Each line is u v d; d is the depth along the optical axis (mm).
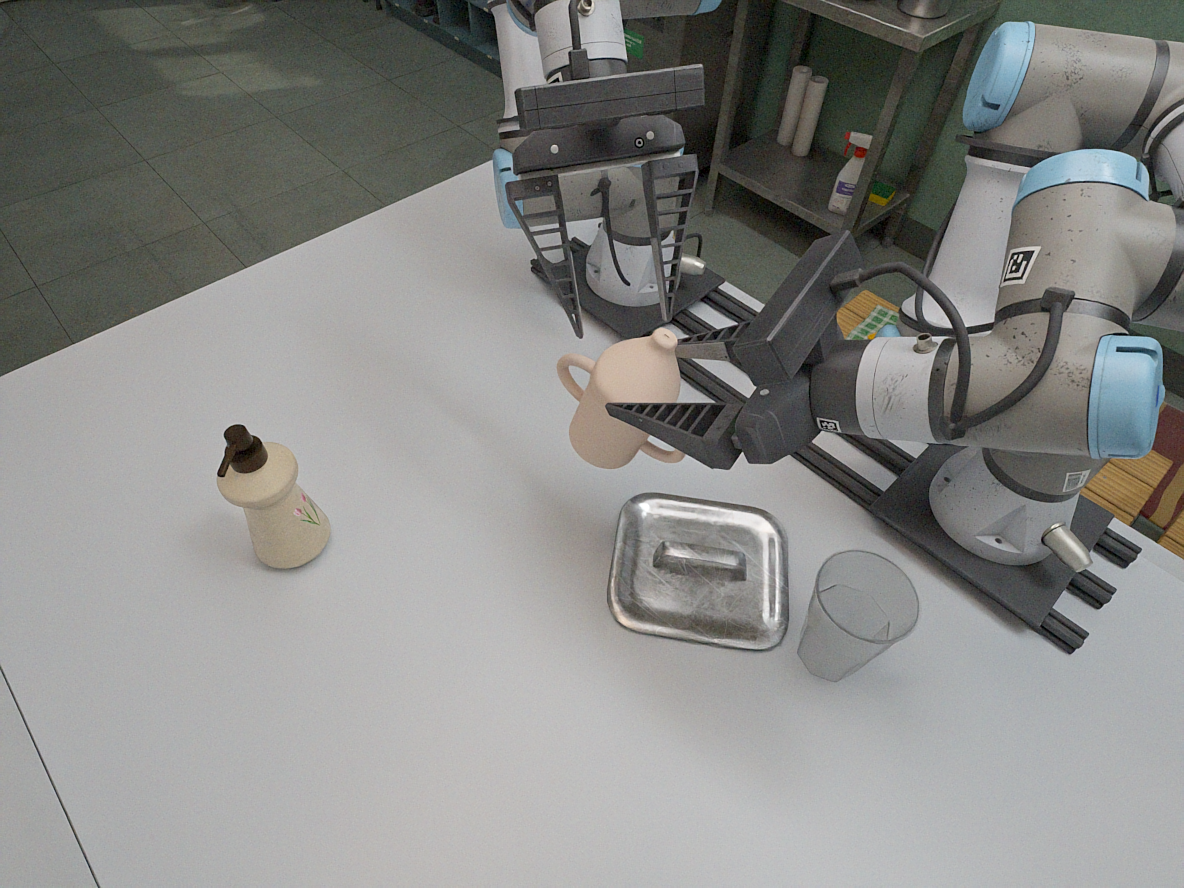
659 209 850
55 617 670
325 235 1060
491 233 1074
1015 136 519
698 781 592
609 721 621
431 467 792
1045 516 659
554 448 813
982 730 624
